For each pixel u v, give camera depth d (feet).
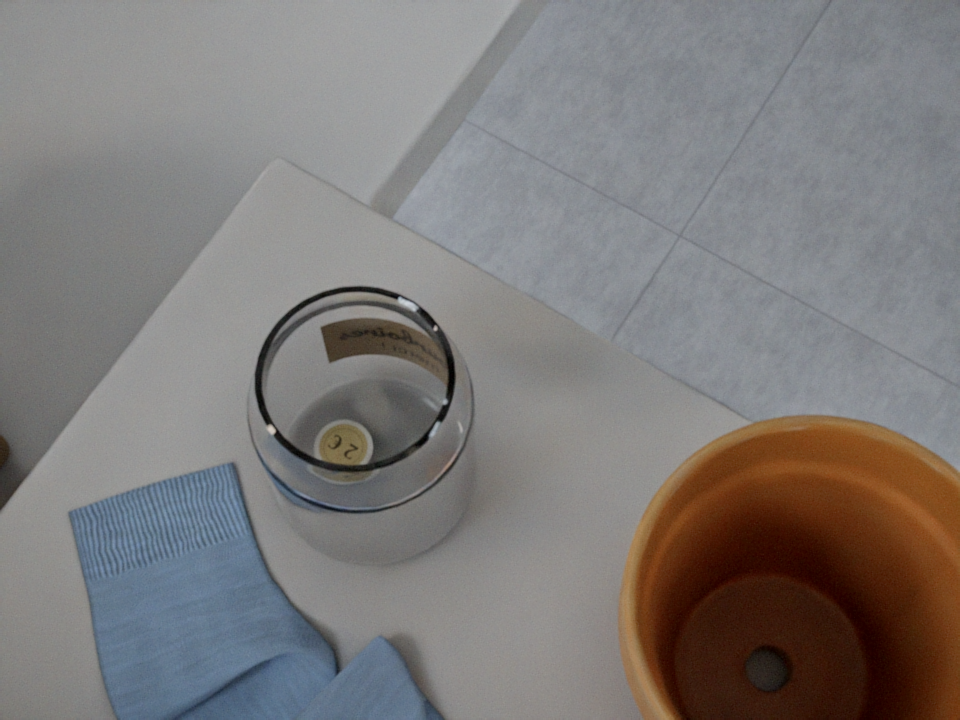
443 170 5.810
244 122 3.065
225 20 3.156
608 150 5.840
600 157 5.829
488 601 2.181
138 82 3.101
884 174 5.799
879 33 6.035
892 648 2.047
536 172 5.805
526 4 3.222
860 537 2.001
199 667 2.094
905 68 5.975
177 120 3.067
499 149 5.843
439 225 5.722
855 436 1.840
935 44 6.016
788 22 6.056
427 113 3.072
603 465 2.257
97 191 3.008
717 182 5.788
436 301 2.358
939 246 5.684
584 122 5.887
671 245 5.688
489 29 3.147
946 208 5.744
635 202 5.756
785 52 6.003
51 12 3.165
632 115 5.898
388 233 2.402
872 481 1.909
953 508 1.839
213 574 2.189
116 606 2.172
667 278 5.638
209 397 2.299
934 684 1.911
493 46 3.170
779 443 1.866
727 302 5.601
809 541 2.064
